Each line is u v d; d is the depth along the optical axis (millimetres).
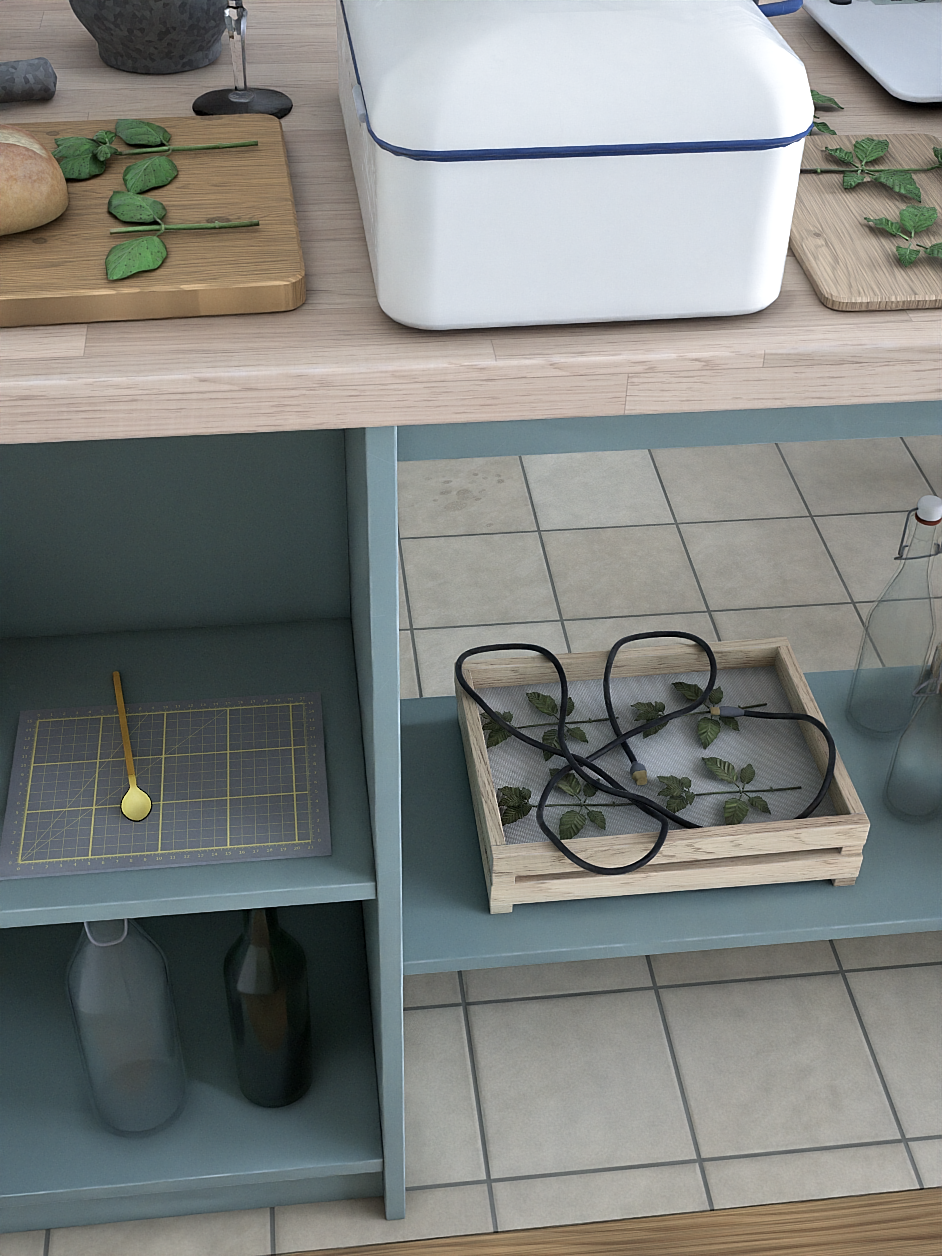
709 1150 1493
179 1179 1351
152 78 1147
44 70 1091
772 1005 1623
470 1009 1611
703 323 885
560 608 2114
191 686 1296
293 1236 1417
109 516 1273
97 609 1331
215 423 852
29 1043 1453
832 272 916
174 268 879
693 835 1386
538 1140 1497
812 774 1485
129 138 1002
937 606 2135
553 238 833
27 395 828
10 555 1285
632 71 796
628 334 873
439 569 2174
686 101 798
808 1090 1546
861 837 1412
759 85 800
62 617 1332
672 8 836
